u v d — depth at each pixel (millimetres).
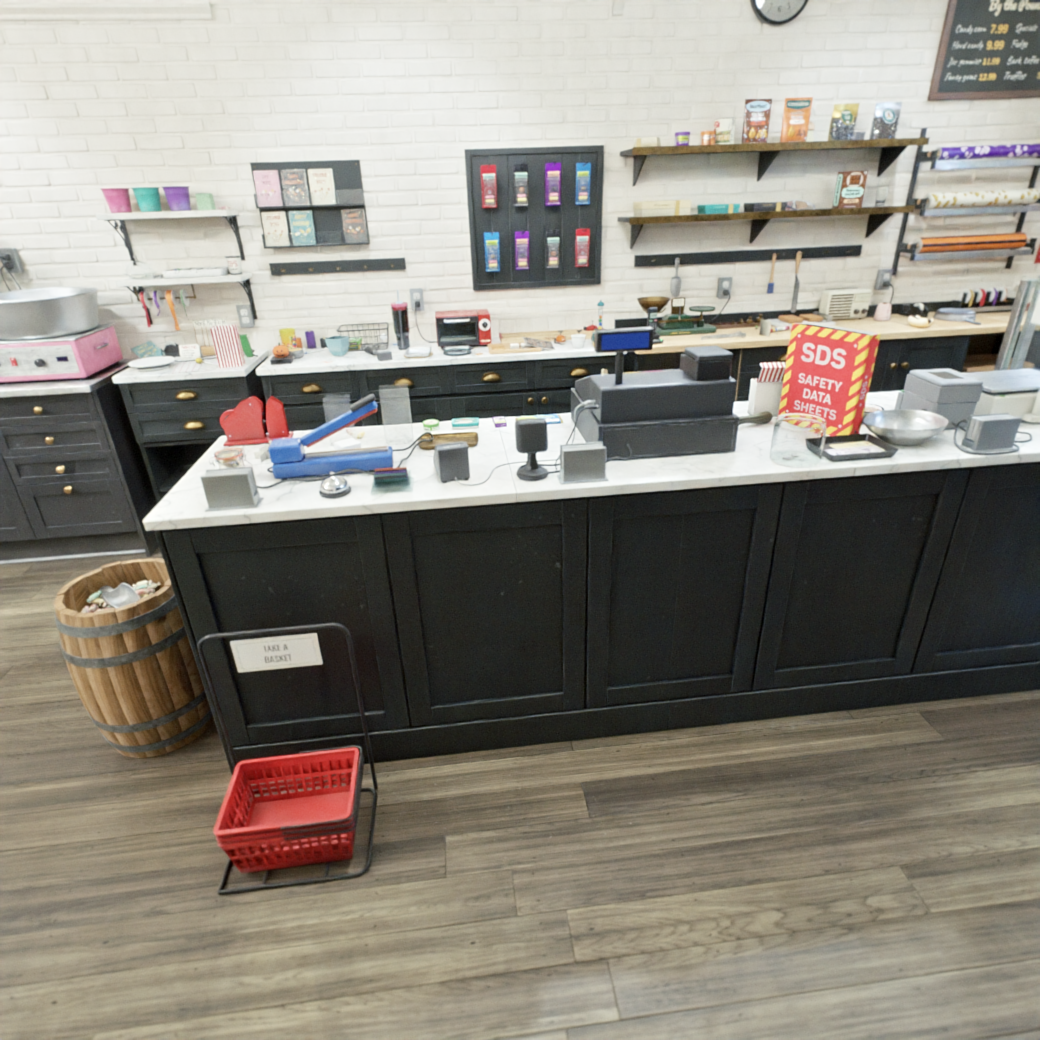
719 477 1736
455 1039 1386
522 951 1542
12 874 1769
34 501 3167
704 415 1845
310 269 3314
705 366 1798
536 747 2110
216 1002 1466
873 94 3306
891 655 2151
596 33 3060
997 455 1807
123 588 2079
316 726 1987
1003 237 3566
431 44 3005
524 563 1834
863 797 1898
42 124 2972
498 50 3045
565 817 1869
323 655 1893
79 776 2067
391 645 1888
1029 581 2078
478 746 2091
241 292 3371
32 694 2427
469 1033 1395
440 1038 1389
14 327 2854
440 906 1646
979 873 1680
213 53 2930
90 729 2253
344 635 1871
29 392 2909
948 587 2033
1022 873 1677
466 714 2035
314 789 1891
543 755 2078
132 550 3405
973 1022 1385
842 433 1951
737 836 1797
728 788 1941
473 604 1875
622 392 1788
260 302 3401
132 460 3257
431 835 1830
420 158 3199
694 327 3495
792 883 1671
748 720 2179
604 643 1974
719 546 1885
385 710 1992
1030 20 3229
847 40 3190
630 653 2021
